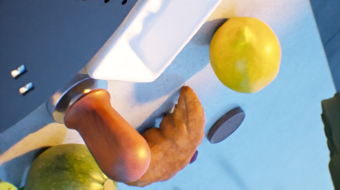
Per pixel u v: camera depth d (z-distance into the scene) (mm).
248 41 582
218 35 600
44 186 530
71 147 557
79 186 529
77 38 357
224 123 829
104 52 429
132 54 489
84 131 505
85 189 531
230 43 585
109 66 456
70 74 381
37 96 374
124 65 474
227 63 593
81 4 336
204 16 480
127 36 482
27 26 319
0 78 336
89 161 546
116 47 473
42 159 548
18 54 331
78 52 369
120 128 497
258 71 594
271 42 596
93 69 435
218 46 596
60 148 557
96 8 348
